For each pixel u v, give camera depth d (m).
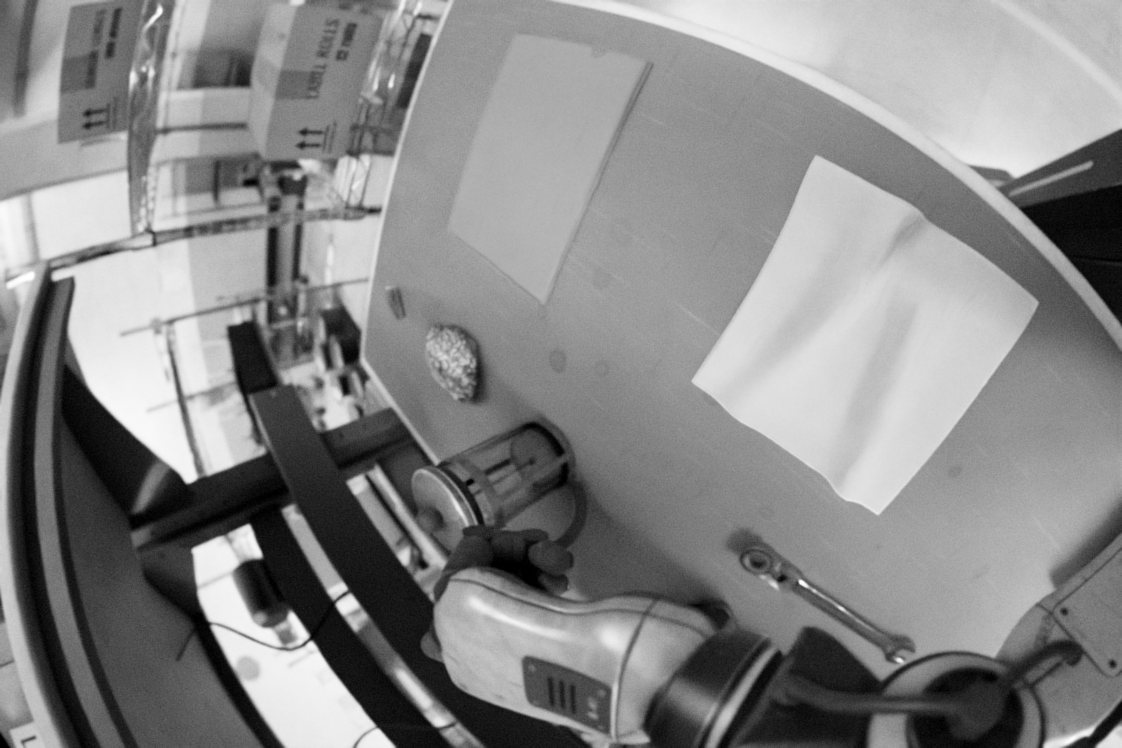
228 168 2.318
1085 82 0.384
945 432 0.254
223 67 1.718
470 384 0.552
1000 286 0.206
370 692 0.422
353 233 2.613
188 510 0.412
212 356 3.190
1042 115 0.527
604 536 0.505
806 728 0.081
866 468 0.290
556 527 0.556
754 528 0.378
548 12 0.355
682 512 0.425
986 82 0.603
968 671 0.067
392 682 0.451
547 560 0.212
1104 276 0.204
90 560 0.165
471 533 0.220
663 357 0.393
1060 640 0.055
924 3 0.612
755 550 0.369
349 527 0.535
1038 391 0.198
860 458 0.289
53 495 0.111
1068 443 0.183
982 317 0.220
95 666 0.071
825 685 0.094
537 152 0.410
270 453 0.566
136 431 2.632
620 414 0.440
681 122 0.320
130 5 0.141
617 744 0.568
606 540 0.505
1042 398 0.196
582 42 0.346
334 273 2.975
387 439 0.752
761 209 0.304
